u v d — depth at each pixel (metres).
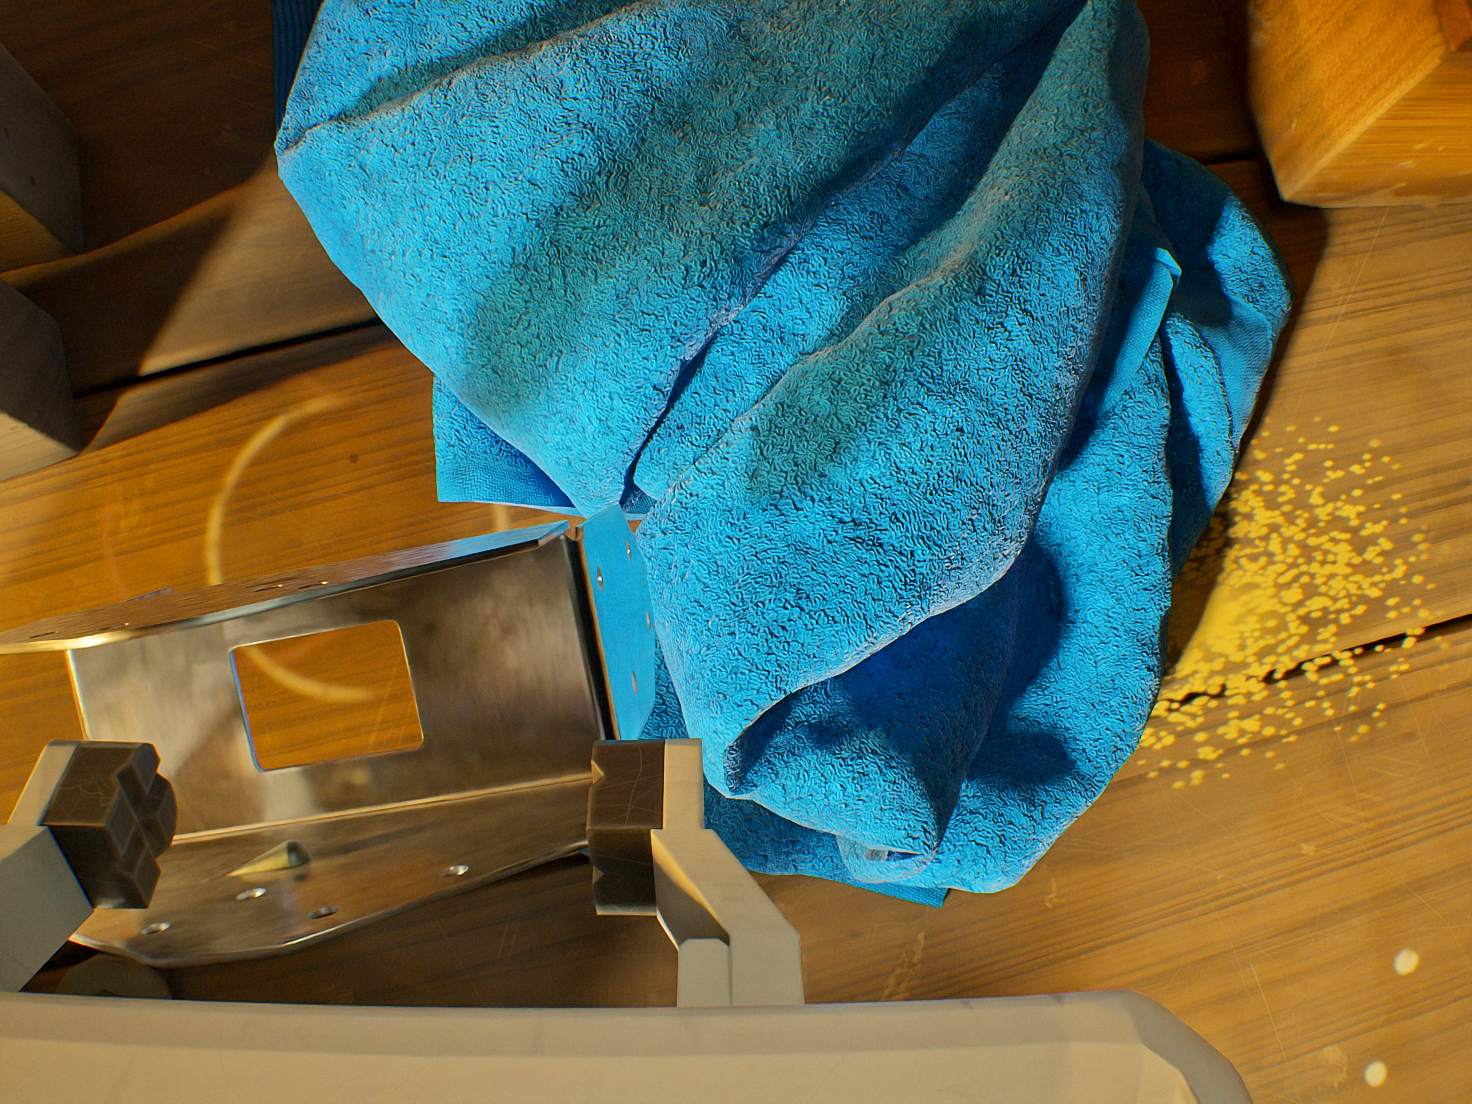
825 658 0.277
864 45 0.300
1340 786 0.357
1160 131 0.380
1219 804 0.354
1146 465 0.332
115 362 0.350
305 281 0.356
